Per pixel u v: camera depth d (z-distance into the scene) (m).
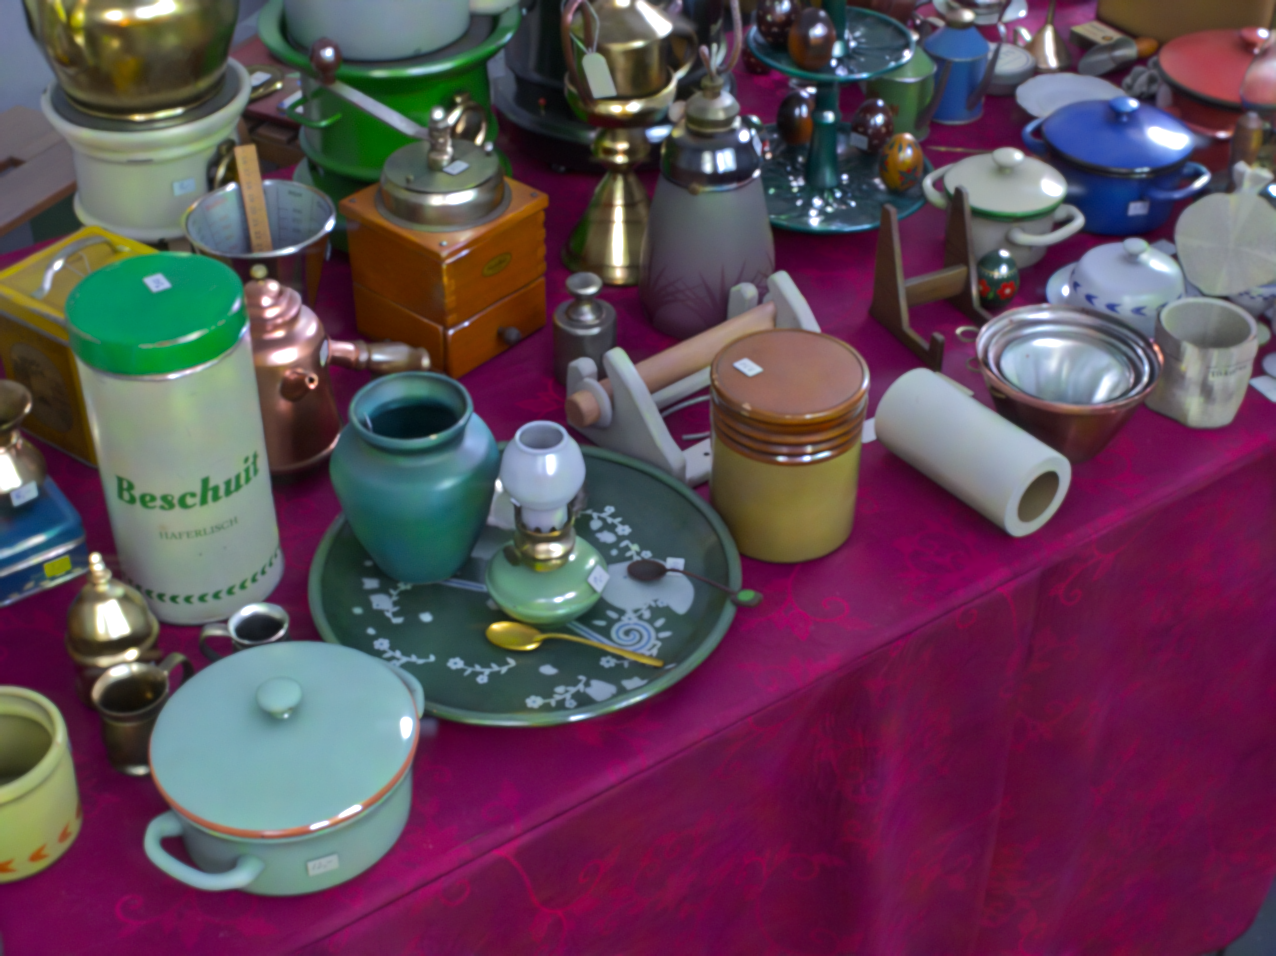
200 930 1.104
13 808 1.096
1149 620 1.533
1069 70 2.017
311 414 1.395
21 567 1.319
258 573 1.318
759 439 1.300
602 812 1.205
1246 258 1.499
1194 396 1.489
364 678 1.157
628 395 1.413
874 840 1.402
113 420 1.213
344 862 1.114
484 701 1.238
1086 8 2.144
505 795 1.189
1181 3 2.007
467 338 1.536
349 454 1.276
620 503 1.404
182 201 1.536
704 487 1.440
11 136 2.546
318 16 1.552
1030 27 2.102
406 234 1.487
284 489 1.436
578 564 1.285
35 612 1.324
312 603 1.283
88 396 1.219
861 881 1.423
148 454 1.222
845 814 1.389
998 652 1.394
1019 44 2.058
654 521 1.387
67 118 1.499
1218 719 1.712
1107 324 1.487
